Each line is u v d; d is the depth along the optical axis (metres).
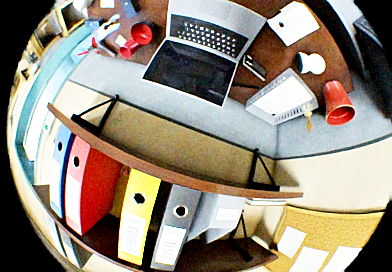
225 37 0.313
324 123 0.387
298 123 0.583
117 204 0.358
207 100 0.388
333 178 0.250
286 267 0.148
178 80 0.371
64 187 0.123
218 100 0.394
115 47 0.417
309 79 0.325
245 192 0.272
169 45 0.358
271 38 0.261
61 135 0.144
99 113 0.431
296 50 0.252
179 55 0.367
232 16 0.227
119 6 0.175
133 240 0.151
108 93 0.468
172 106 0.565
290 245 0.243
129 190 0.192
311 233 0.197
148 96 0.538
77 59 1.237
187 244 0.349
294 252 0.192
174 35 0.342
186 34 0.331
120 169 0.402
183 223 0.206
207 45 0.365
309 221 0.250
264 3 0.152
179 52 0.366
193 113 0.589
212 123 0.607
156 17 0.268
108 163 0.288
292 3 0.098
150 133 0.500
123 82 0.510
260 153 0.657
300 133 0.547
